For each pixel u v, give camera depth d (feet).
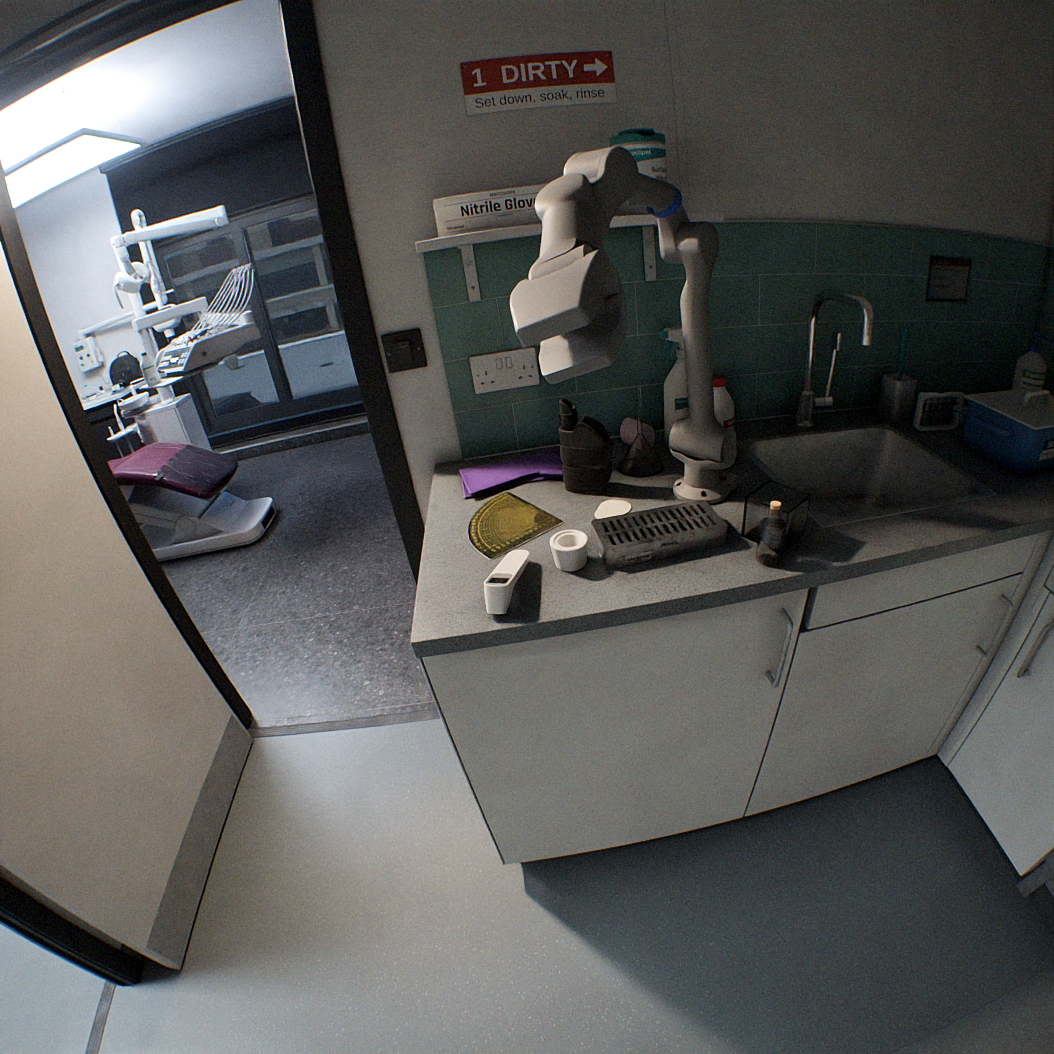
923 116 2.807
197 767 4.430
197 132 9.168
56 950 2.595
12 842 2.222
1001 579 2.802
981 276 3.522
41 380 3.051
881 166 3.043
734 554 2.621
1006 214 3.226
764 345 3.773
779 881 3.687
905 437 3.568
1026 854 2.826
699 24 2.486
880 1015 2.598
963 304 3.663
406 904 3.916
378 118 2.677
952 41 2.441
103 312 11.150
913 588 2.693
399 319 3.422
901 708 3.406
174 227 8.411
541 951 3.505
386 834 4.515
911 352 3.889
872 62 2.597
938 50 2.497
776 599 2.574
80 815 2.868
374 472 11.781
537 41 2.511
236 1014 3.028
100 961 2.843
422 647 2.379
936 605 2.814
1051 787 2.662
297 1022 3.024
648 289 3.473
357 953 3.544
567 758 3.097
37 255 9.856
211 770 4.635
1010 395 3.182
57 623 3.078
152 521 9.303
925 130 2.869
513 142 2.868
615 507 3.138
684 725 3.059
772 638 2.734
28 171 5.617
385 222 3.054
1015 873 3.102
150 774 3.754
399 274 3.255
